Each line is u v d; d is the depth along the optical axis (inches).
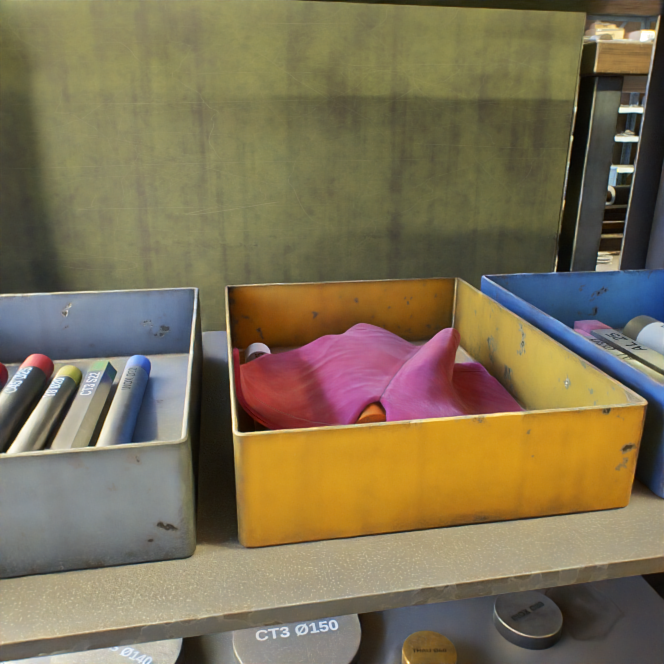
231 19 26.76
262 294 25.12
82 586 12.98
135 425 19.44
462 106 29.78
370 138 29.45
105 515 13.07
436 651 27.24
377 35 28.06
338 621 29.08
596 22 165.87
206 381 23.11
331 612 12.78
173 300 24.46
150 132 27.59
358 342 22.33
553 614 29.59
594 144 32.05
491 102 29.98
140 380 20.99
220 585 13.04
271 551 14.08
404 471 14.15
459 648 28.62
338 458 13.74
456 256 32.18
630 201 30.47
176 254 29.49
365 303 26.02
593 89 31.26
